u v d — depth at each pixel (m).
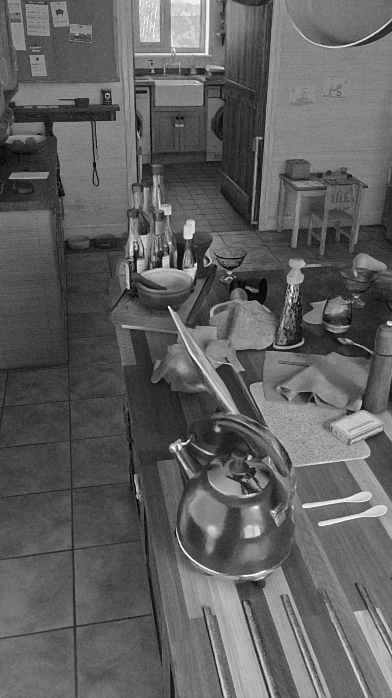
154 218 1.669
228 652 0.886
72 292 4.090
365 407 1.403
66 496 2.431
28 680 1.779
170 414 1.387
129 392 1.461
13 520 2.317
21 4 4.088
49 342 3.210
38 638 1.895
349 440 1.283
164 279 1.723
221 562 0.954
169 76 7.136
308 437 1.315
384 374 1.346
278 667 0.868
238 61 5.205
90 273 4.375
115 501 2.411
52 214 3.038
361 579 1.001
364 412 1.361
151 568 1.776
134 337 1.696
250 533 0.939
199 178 6.673
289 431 1.332
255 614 0.941
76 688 1.762
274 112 4.750
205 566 0.974
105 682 1.777
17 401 2.991
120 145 4.667
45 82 4.339
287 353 1.625
